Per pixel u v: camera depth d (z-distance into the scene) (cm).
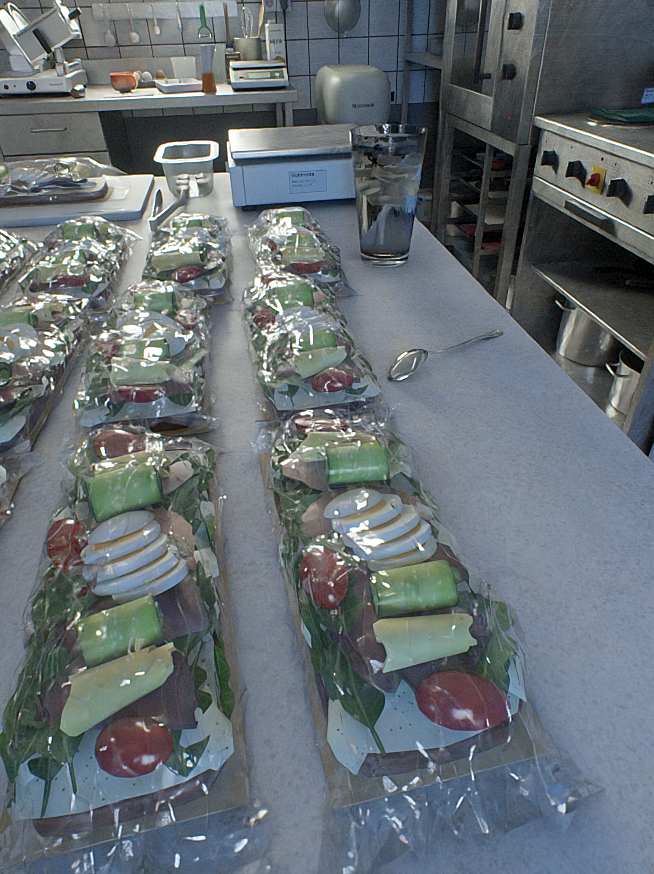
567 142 170.9
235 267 74.2
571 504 37.7
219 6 278.0
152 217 89.4
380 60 301.0
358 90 251.7
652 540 35.0
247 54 273.0
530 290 216.9
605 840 22.7
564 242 207.9
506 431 44.3
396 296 65.5
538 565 33.7
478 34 195.5
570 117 178.7
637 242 145.7
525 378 50.4
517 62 184.2
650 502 37.7
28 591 33.2
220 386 50.8
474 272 245.0
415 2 289.3
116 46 281.5
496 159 247.0
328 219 90.0
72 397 49.9
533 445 42.8
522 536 35.5
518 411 46.4
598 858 22.2
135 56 284.7
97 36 278.1
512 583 32.7
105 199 97.7
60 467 42.2
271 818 23.6
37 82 243.8
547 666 28.6
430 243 79.6
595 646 29.4
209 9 278.1
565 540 35.2
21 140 243.6
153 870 22.3
